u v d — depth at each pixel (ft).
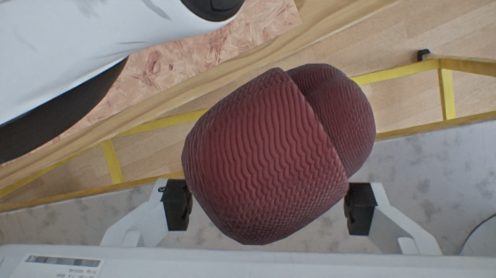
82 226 1.728
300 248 1.645
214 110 0.481
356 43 4.227
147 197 1.657
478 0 3.996
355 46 4.236
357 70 4.298
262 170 0.436
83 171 4.966
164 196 0.513
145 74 1.606
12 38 0.367
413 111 4.350
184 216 0.527
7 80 0.383
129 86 1.626
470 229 1.547
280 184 0.442
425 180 1.514
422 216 1.553
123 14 0.405
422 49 4.060
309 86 0.482
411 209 1.550
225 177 0.436
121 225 0.463
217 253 0.395
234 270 0.374
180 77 1.594
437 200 1.530
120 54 0.464
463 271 0.367
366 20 4.156
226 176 0.435
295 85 0.462
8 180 1.805
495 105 4.244
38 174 2.947
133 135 4.769
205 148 0.448
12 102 0.402
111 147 4.152
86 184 5.009
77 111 0.513
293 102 0.449
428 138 1.471
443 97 3.648
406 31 4.143
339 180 0.469
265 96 0.460
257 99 0.460
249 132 0.441
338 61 4.294
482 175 1.486
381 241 0.495
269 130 0.440
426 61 3.567
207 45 1.549
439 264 0.375
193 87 1.601
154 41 0.469
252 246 1.666
